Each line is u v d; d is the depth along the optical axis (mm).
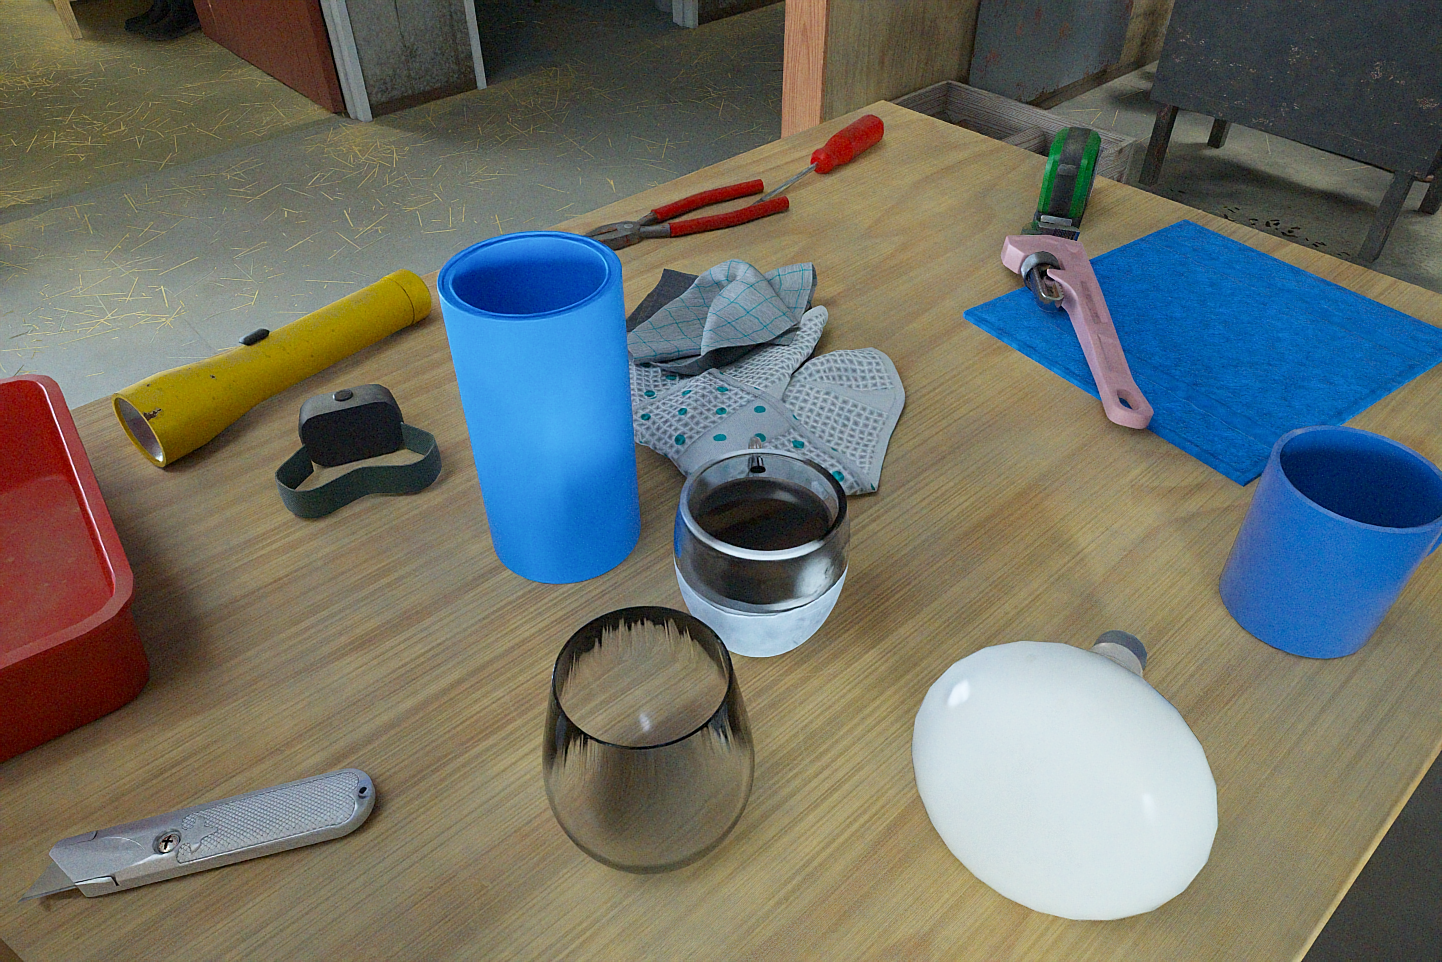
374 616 559
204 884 441
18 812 469
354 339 733
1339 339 752
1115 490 632
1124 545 595
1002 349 754
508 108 3460
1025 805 391
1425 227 2727
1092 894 391
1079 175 862
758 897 434
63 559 590
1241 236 886
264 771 484
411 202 2910
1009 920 425
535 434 505
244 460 664
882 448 662
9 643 542
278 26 3449
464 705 513
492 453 523
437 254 2671
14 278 2597
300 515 614
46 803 472
